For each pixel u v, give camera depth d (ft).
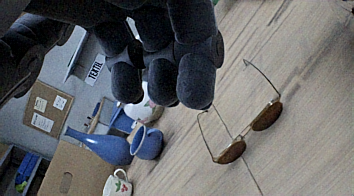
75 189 2.041
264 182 0.754
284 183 0.678
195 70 0.242
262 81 1.014
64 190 2.901
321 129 0.643
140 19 0.274
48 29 0.250
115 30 0.293
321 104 0.680
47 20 0.251
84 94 7.829
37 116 7.888
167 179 1.393
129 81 0.306
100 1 0.261
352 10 0.442
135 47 0.320
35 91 7.355
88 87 7.717
